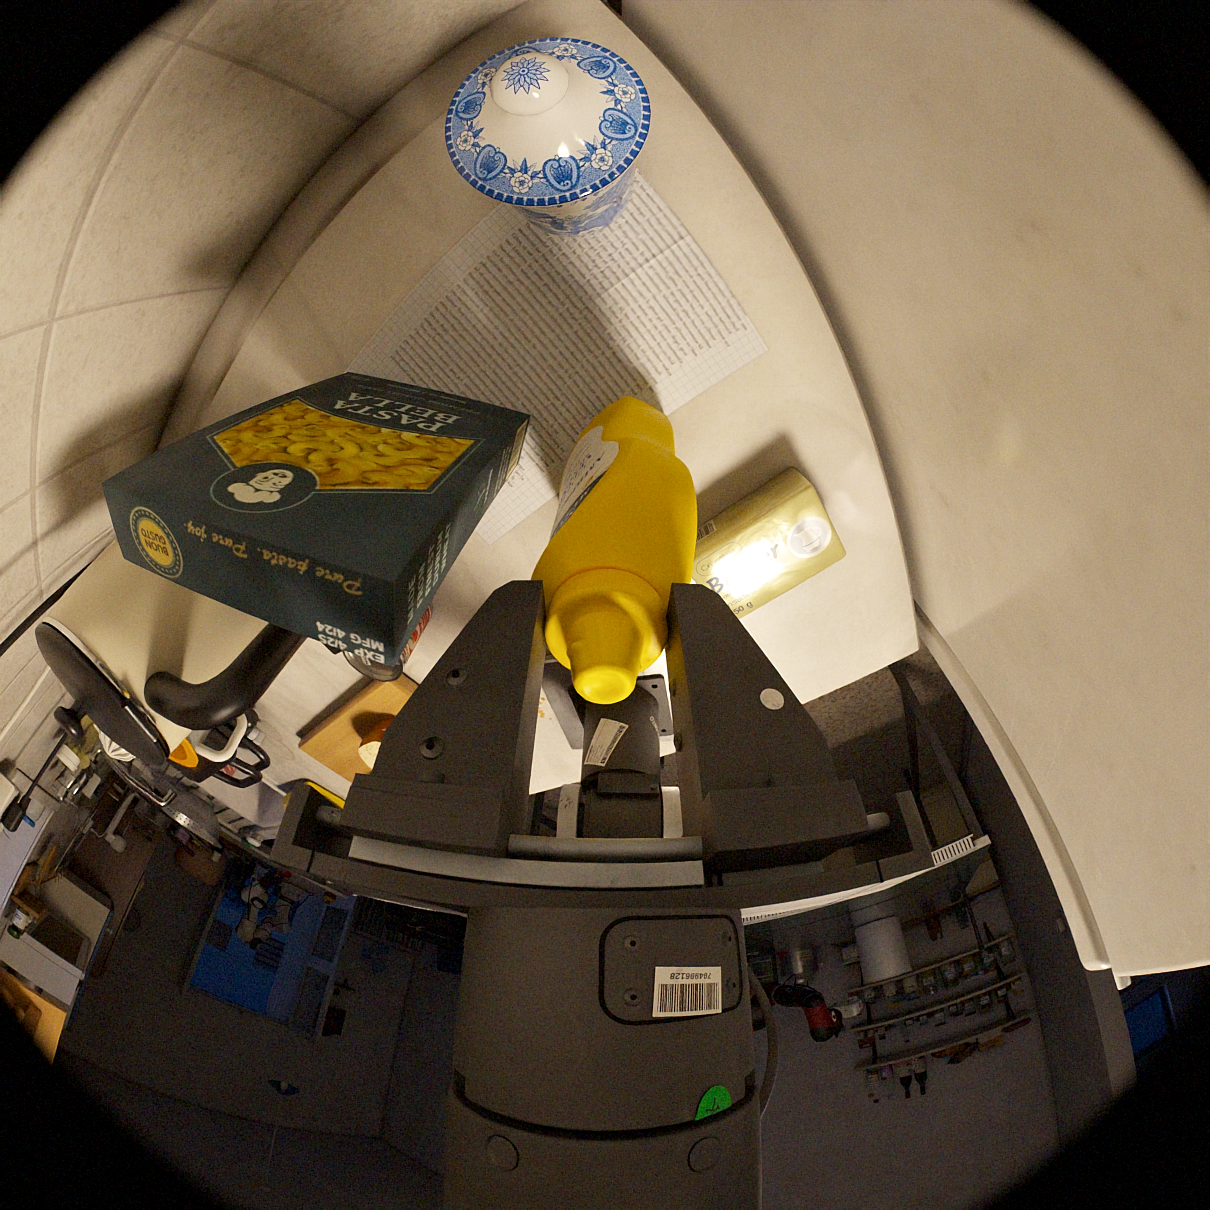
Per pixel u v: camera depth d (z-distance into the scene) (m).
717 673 0.110
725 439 0.263
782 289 0.203
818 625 0.350
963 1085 0.849
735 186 0.169
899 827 0.077
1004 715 0.217
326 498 0.122
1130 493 0.066
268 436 0.142
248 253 0.173
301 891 2.243
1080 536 0.098
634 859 0.080
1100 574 0.092
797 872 0.085
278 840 0.068
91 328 0.100
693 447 0.267
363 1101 2.044
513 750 0.092
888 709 1.766
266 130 0.094
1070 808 0.136
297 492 0.120
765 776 0.088
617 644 0.123
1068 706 0.132
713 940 0.055
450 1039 2.743
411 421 0.194
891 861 0.069
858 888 0.067
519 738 0.097
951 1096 0.836
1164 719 0.064
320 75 0.082
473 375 0.243
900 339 0.163
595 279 0.208
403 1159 1.506
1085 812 0.120
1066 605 0.119
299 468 0.131
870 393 0.237
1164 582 0.059
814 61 0.066
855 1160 0.797
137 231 0.082
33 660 0.206
